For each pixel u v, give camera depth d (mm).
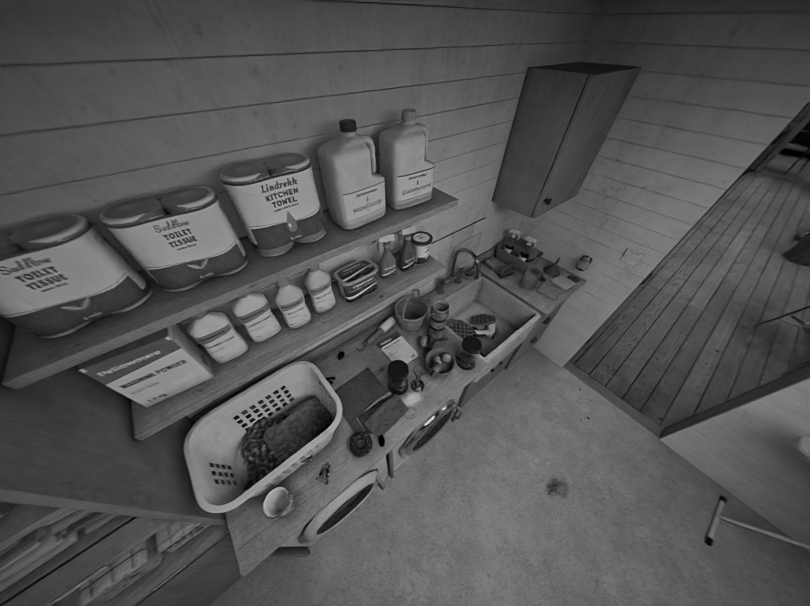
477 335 1823
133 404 816
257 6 586
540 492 1793
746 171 1285
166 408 808
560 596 1467
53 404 586
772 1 944
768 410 1452
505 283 1868
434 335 1485
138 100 559
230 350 897
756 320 2861
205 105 625
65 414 600
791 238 3979
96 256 540
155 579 920
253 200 648
